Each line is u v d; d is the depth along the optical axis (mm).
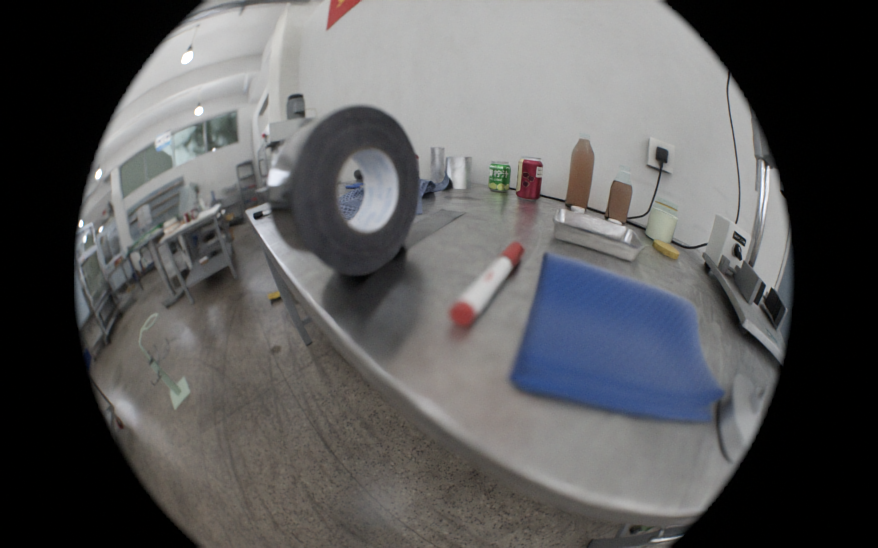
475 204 457
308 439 645
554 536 277
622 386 86
